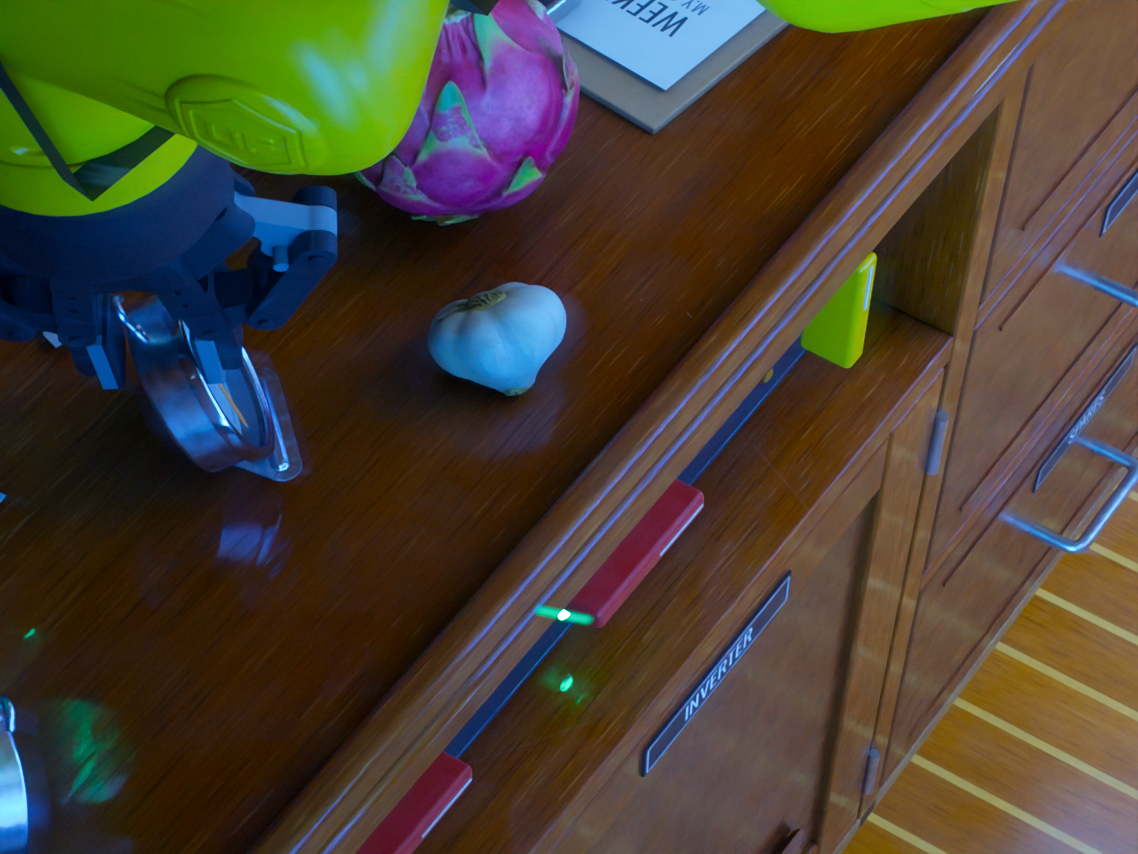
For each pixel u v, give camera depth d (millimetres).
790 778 1614
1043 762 1970
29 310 937
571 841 1266
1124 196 1538
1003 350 1489
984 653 1898
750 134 1122
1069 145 1382
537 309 1022
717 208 1100
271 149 712
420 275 1080
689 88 1131
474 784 1240
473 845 1223
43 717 966
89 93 734
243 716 967
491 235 1091
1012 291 1438
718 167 1112
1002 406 1556
